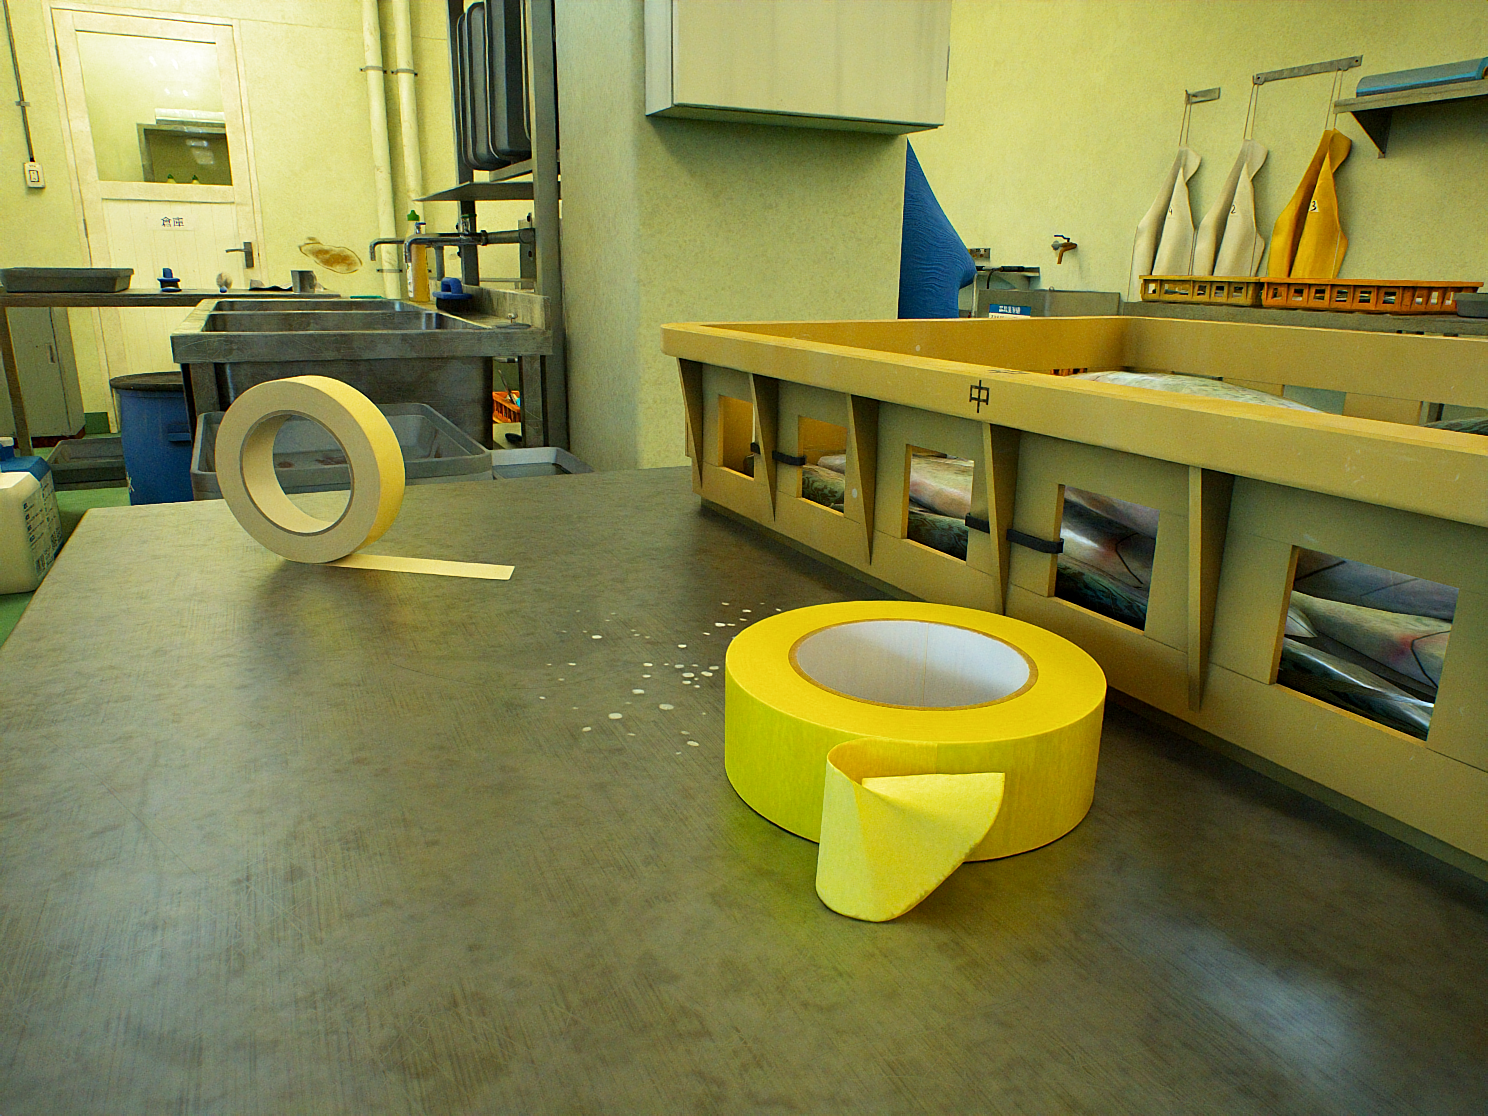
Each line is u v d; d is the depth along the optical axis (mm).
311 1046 191
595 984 208
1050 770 254
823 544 490
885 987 209
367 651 381
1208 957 220
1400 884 247
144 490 3258
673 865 250
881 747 245
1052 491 353
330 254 6061
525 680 357
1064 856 256
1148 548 400
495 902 234
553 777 291
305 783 286
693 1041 194
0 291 3514
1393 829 267
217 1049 190
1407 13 3978
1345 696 293
